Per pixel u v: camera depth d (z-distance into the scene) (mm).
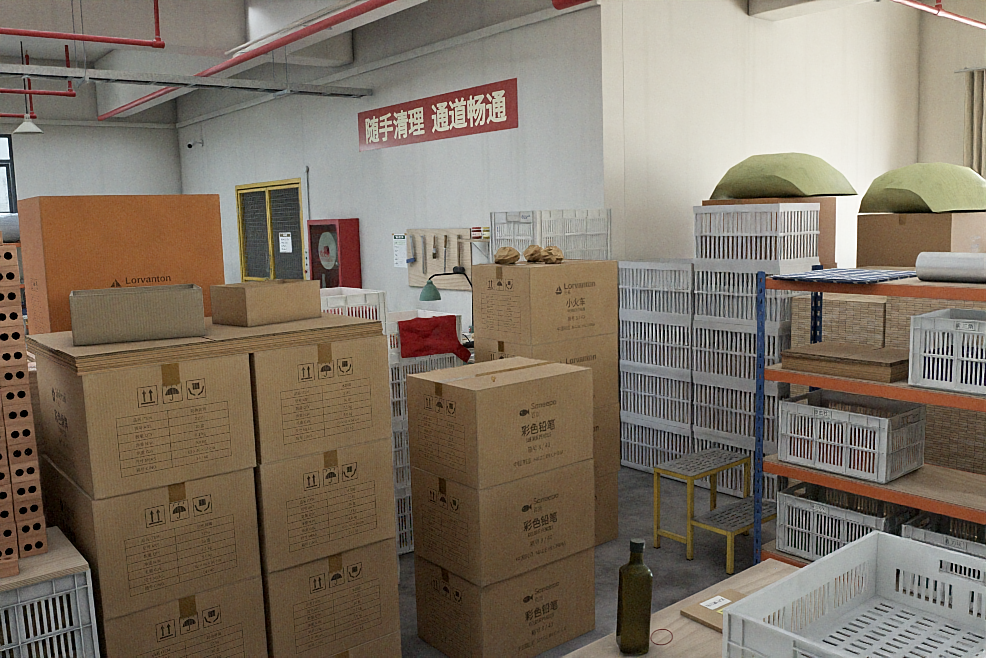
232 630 2521
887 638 1807
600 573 4134
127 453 2283
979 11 7783
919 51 8243
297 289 2826
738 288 5021
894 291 3411
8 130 10461
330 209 8584
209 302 3179
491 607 3202
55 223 2832
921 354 3399
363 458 2751
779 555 3982
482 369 3483
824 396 4134
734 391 5096
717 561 4228
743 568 4134
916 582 1932
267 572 2578
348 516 2734
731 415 5151
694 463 4408
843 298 4586
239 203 10381
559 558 3392
